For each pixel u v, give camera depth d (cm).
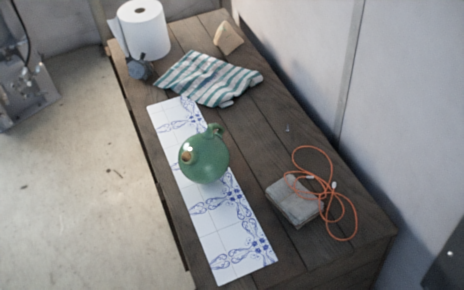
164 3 317.9
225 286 119.4
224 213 135.0
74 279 194.3
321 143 152.5
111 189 227.1
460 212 107.5
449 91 96.9
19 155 247.9
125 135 253.4
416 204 125.0
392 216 140.6
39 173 237.8
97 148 247.7
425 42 98.8
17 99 266.0
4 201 226.3
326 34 140.8
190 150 130.6
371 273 147.1
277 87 174.4
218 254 125.8
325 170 144.3
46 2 283.9
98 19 289.4
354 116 141.6
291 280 122.1
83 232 210.6
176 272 193.3
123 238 206.8
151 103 172.6
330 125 160.9
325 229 129.3
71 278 194.7
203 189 141.8
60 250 204.7
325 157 148.1
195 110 167.9
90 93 281.2
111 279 193.2
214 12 215.5
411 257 138.1
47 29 296.9
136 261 198.3
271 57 195.4
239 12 216.9
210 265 123.6
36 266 199.8
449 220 112.8
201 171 131.9
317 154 149.2
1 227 215.5
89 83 288.2
